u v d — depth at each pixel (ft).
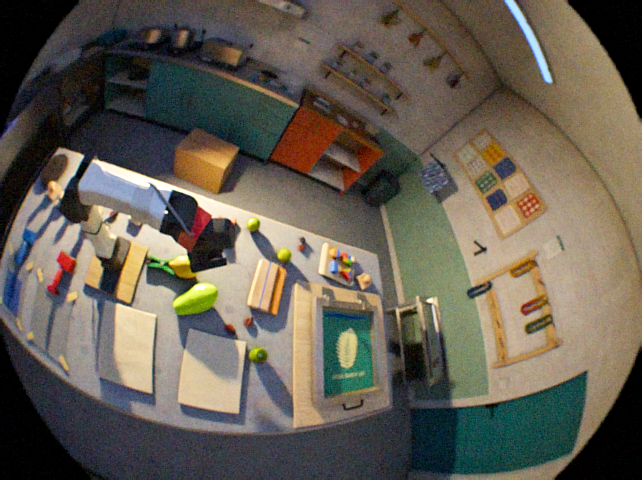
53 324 0.619
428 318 6.136
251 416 1.576
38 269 0.641
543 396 2.024
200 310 1.795
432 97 6.683
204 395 1.434
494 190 5.603
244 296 2.299
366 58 5.438
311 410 1.910
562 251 3.085
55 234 0.973
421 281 7.540
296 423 1.729
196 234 1.074
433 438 4.283
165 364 1.401
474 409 3.789
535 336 3.154
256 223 2.675
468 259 6.054
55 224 0.995
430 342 5.618
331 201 8.917
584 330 1.706
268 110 5.722
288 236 3.105
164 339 1.530
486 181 5.939
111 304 1.282
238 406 1.552
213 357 1.715
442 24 3.895
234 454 2.578
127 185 0.775
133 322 1.372
